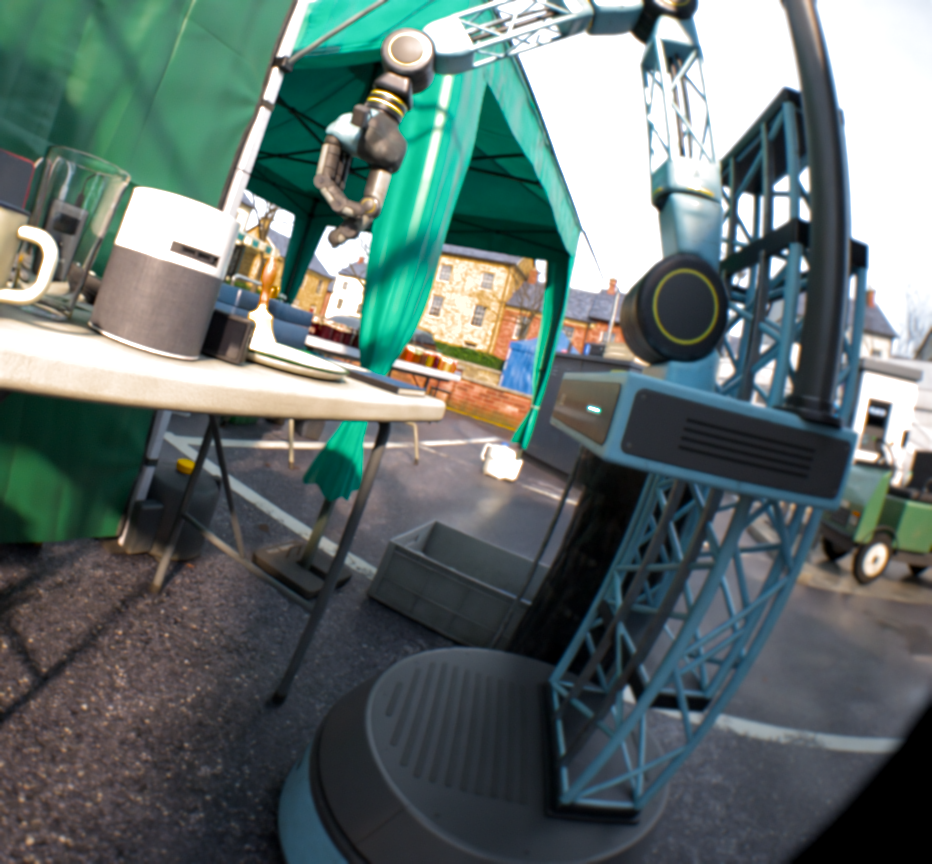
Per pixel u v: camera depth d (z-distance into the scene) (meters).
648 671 0.319
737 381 0.394
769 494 0.239
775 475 0.240
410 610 1.226
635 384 0.329
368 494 0.820
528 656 0.708
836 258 0.246
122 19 1.020
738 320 0.442
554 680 0.525
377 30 1.816
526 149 2.189
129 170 1.100
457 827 0.257
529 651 0.713
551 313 3.736
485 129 2.976
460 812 0.281
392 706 0.496
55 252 0.340
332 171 0.677
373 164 0.682
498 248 4.221
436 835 0.251
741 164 0.506
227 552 0.972
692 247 0.458
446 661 0.627
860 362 2.325
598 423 0.375
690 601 0.312
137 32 1.041
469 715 0.477
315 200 5.768
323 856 0.289
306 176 5.334
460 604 1.140
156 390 0.391
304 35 2.099
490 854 0.205
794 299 0.306
